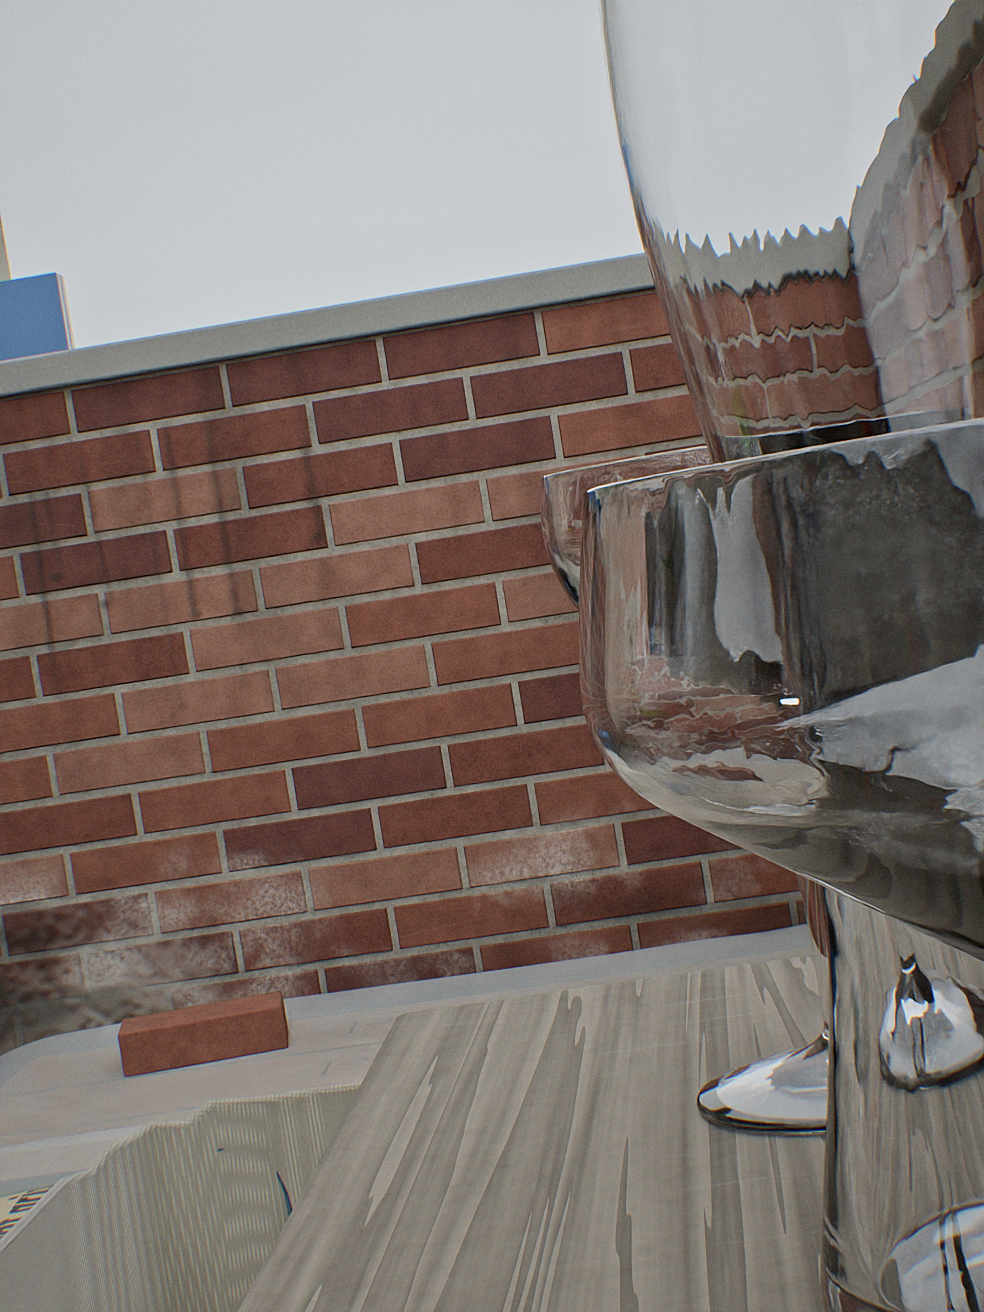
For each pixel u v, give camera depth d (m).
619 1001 0.608
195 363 3.209
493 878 3.231
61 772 3.269
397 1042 0.601
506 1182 0.455
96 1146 2.620
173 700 3.251
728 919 3.210
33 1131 2.746
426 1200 0.451
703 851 3.206
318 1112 1.475
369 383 3.205
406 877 3.239
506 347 3.186
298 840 3.249
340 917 3.249
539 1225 0.423
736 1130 0.466
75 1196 1.350
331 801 3.241
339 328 3.187
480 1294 0.390
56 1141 2.675
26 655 3.266
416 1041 0.598
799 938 3.207
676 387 3.175
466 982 3.242
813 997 0.576
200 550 3.235
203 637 3.242
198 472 3.232
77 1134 2.694
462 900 3.237
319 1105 1.474
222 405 3.221
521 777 3.223
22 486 3.248
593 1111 0.499
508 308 3.169
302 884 3.253
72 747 3.269
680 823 3.206
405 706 3.225
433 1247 0.420
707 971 0.629
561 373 3.183
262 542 3.228
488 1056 0.568
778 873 3.201
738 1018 0.566
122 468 3.235
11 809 3.281
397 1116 0.522
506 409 3.191
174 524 3.239
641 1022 0.579
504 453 3.194
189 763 3.254
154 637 3.248
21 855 3.284
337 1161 0.491
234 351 3.200
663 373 3.171
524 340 3.184
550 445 3.189
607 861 3.217
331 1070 2.818
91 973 3.282
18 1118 2.829
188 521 3.237
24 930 3.287
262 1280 0.417
